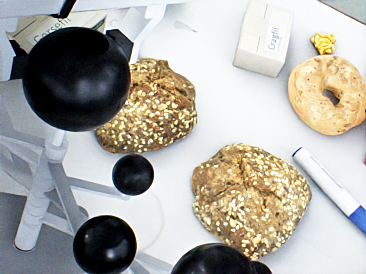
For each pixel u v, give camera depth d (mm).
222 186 935
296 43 1082
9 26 522
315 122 1012
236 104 1019
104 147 937
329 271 955
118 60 556
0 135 580
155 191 943
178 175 959
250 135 1005
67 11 532
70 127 554
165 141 955
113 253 498
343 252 970
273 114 1026
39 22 941
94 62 543
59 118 547
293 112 1035
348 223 988
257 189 933
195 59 1032
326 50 1077
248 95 1029
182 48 1034
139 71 964
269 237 927
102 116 554
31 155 607
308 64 1037
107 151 949
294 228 950
